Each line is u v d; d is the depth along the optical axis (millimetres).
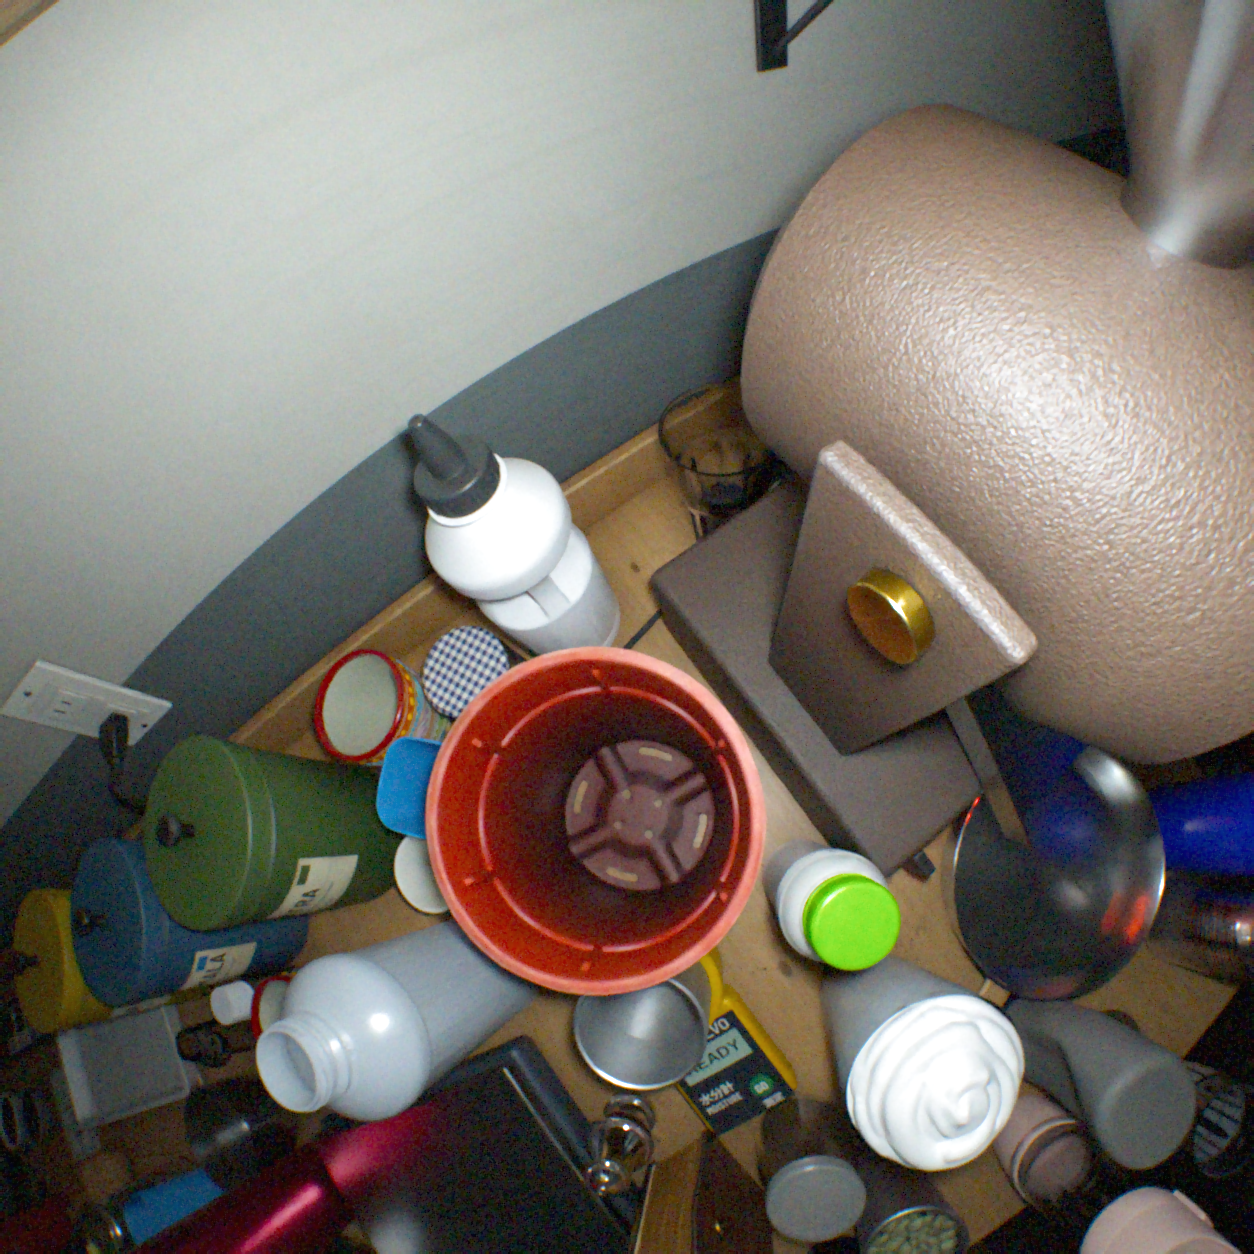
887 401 112
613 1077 207
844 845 268
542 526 257
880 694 165
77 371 141
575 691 282
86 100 77
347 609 380
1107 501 77
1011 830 217
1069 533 86
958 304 89
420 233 201
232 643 325
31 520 164
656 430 416
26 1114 291
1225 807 193
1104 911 259
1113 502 76
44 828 297
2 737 218
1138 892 240
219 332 177
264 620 331
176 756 257
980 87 251
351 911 372
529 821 318
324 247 179
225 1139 266
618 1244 198
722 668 291
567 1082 295
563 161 205
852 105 238
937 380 99
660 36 164
